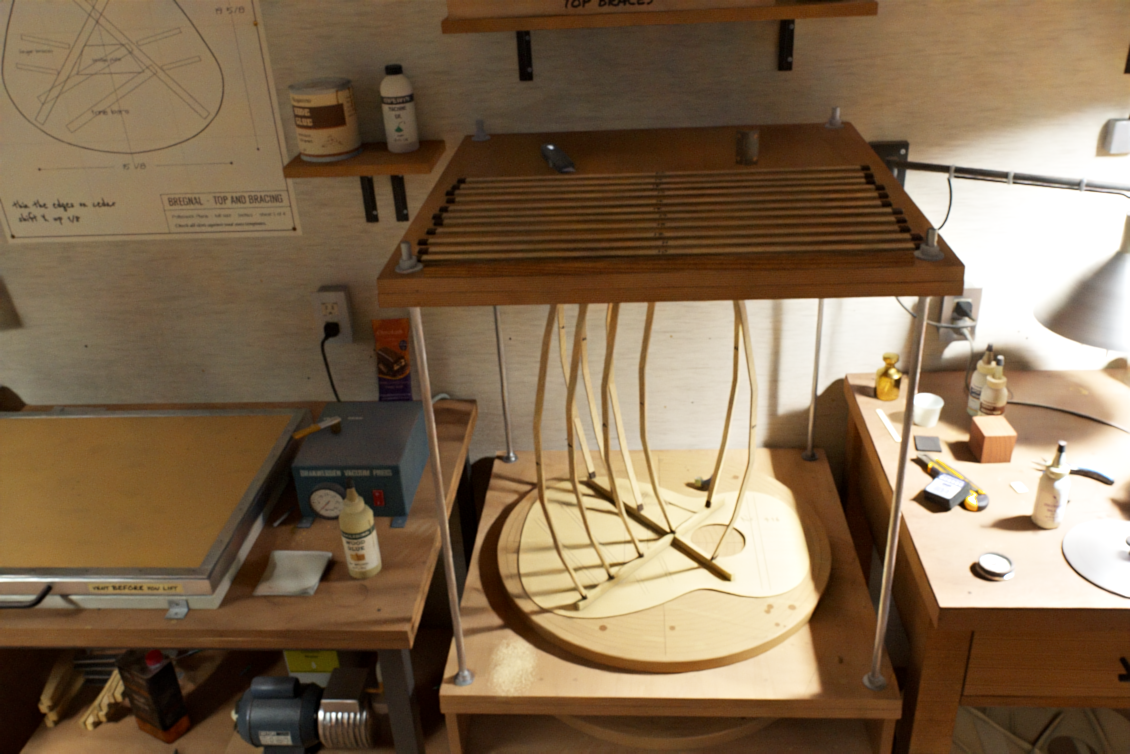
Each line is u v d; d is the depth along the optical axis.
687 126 1.779
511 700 1.496
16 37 1.778
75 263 1.984
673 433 2.082
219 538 1.566
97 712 2.086
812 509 1.873
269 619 1.480
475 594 1.703
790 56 1.708
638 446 2.103
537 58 1.740
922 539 1.492
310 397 2.097
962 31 1.674
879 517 1.809
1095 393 1.854
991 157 1.770
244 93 1.800
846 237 1.215
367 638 1.455
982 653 1.458
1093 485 1.594
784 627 1.556
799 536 1.758
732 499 1.869
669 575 1.681
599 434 1.859
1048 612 1.352
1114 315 1.559
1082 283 1.608
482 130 1.756
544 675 1.525
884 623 1.417
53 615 1.513
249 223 1.918
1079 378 1.908
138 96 1.815
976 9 1.657
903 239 1.205
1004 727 2.029
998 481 1.617
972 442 1.695
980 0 1.650
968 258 1.861
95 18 1.754
